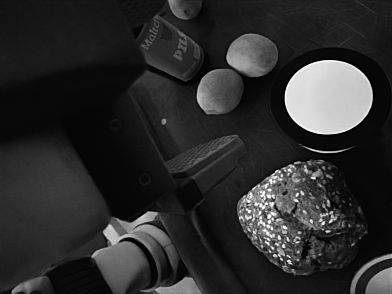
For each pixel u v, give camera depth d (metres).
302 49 0.197
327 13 0.182
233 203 0.231
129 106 0.059
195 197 0.074
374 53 0.160
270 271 0.202
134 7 0.098
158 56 0.196
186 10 0.245
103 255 0.288
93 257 0.284
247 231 0.190
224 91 0.201
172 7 0.246
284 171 0.184
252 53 0.181
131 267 0.284
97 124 0.051
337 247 0.148
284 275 0.193
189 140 0.268
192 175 0.078
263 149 0.216
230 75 0.204
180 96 0.281
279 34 0.210
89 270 0.248
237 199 0.229
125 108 0.058
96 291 0.230
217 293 0.209
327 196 0.155
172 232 0.246
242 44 0.187
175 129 0.282
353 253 0.153
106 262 0.280
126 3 0.092
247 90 0.229
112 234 0.411
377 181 0.157
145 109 0.317
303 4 0.195
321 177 0.162
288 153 0.202
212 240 0.237
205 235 0.238
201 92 0.211
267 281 0.202
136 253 0.307
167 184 0.061
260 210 0.179
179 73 0.233
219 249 0.234
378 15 0.157
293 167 0.181
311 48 0.192
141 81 0.327
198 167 0.081
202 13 0.269
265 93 0.218
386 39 0.154
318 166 0.168
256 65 0.185
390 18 0.152
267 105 0.216
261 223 0.174
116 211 0.052
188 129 0.270
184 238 0.237
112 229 0.411
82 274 0.237
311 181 0.165
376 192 0.156
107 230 0.421
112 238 0.411
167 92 0.294
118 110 0.056
